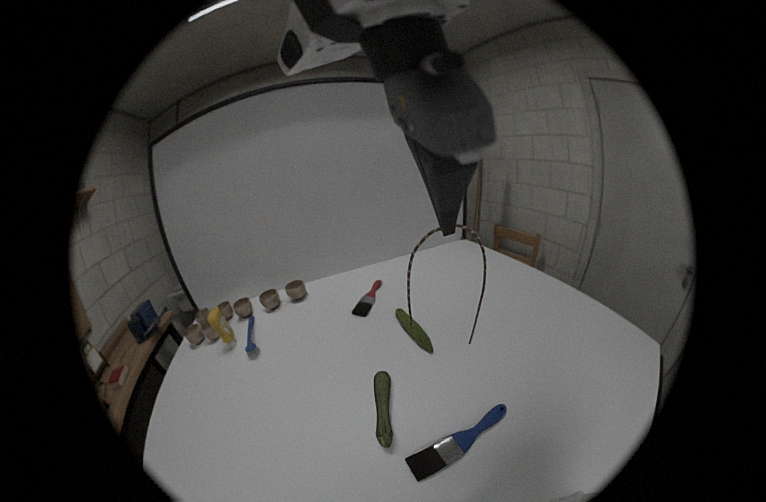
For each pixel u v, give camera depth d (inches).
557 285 21.18
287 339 19.92
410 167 32.34
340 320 22.71
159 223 15.73
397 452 8.45
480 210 63.55
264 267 28.77
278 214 26.72
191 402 9.01
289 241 29.11
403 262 36.08
